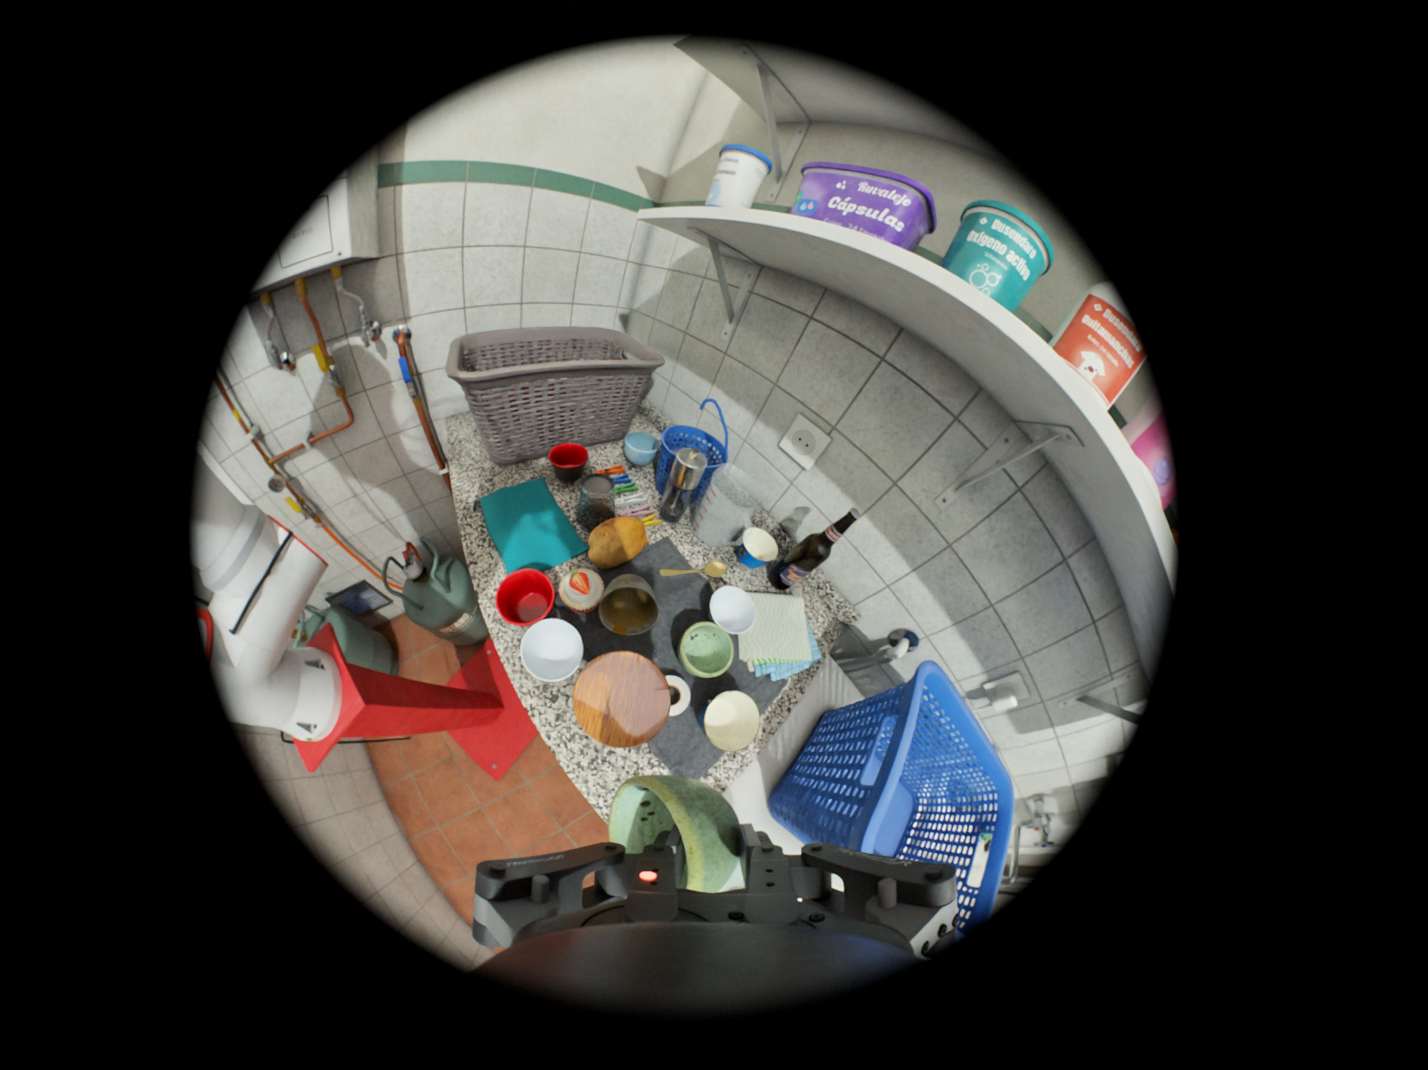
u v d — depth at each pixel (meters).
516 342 0.479
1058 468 0.124
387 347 0.284
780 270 0.320
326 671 0.131
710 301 0.457
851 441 0.386
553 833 0.542
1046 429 0.102
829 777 0.238
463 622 0.718
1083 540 0.112
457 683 0.769
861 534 0.430
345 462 0.345
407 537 0.651
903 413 0.299
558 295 0.487
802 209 0.157
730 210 0.165
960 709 0.227
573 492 0.510
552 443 0.528
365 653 0.487
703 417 0.624
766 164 0.138
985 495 0.236
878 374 0.303
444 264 0.250
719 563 0.503
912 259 0.094
